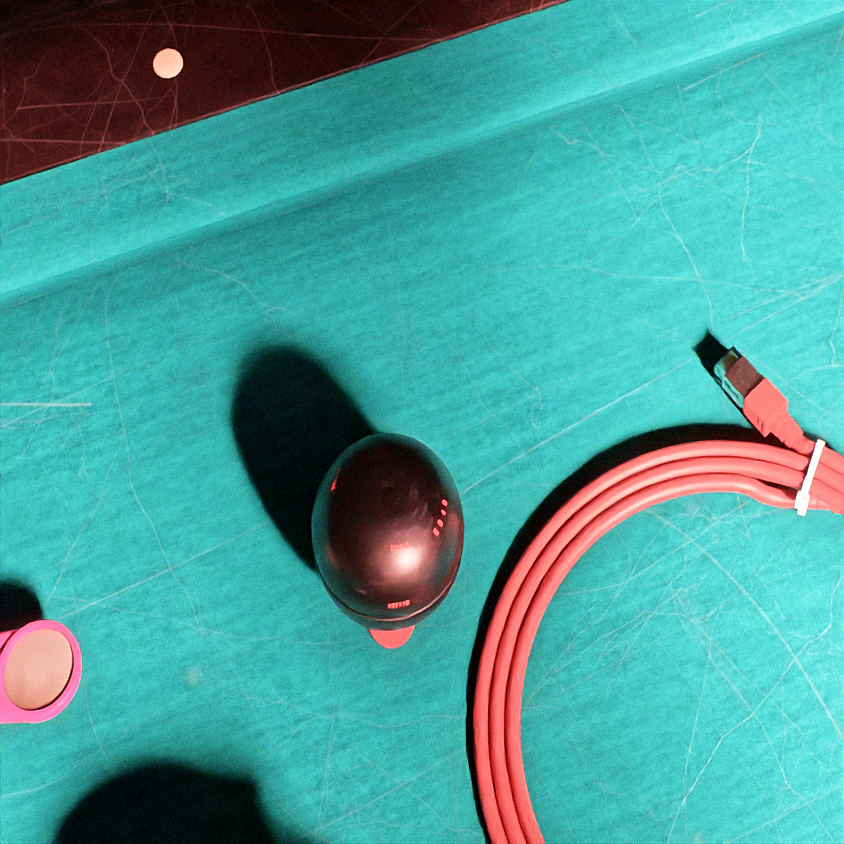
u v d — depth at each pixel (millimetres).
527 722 669
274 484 713
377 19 768
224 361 738
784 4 774
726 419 728
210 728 667
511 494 712
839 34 819
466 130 744
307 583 694
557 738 666
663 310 751
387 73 755
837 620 688
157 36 763
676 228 770
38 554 698
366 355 740
